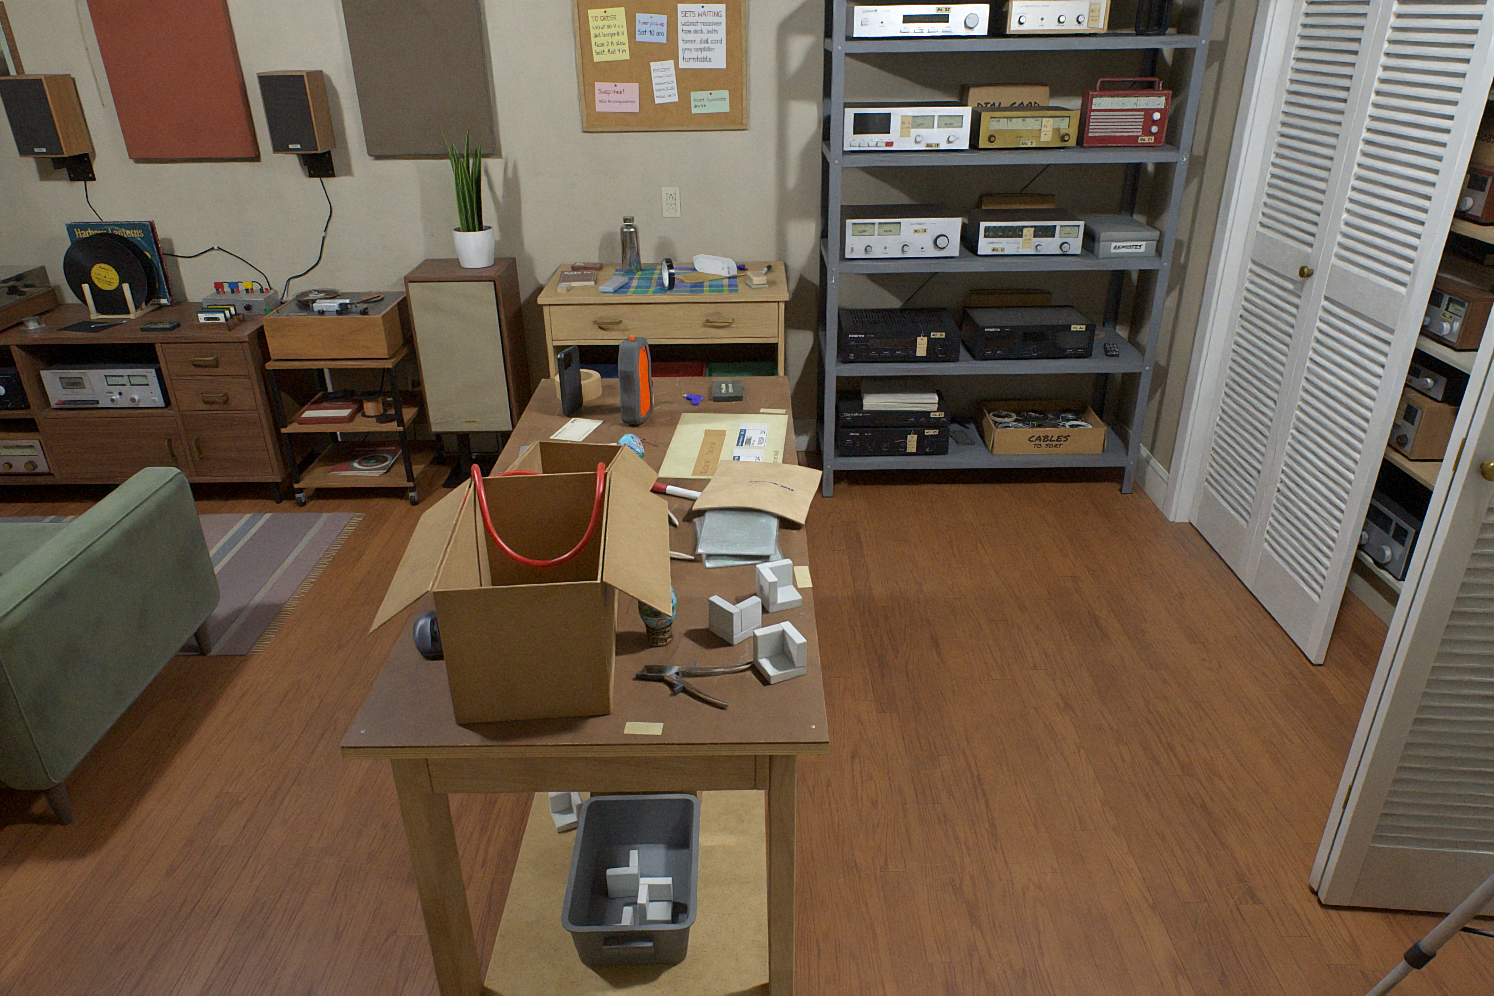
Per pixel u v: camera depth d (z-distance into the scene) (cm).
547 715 135.2
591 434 225.9
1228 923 207.5
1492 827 197.3
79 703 233.3
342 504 390.6
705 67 364.5
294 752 259.8
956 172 382.1
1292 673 284.1
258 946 205.8
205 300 377.3
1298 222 291.9
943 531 363.7
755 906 183.4
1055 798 240.8
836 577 335.4
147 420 371.3
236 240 393.7
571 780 137.4
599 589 127.3
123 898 217.5
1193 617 310.7
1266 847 226.0
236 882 221.1
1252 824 232.4
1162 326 376.2
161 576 266.2
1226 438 337.1
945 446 385.4
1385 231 251.8
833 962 200.4
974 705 273.2
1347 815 200.9
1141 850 225.7
